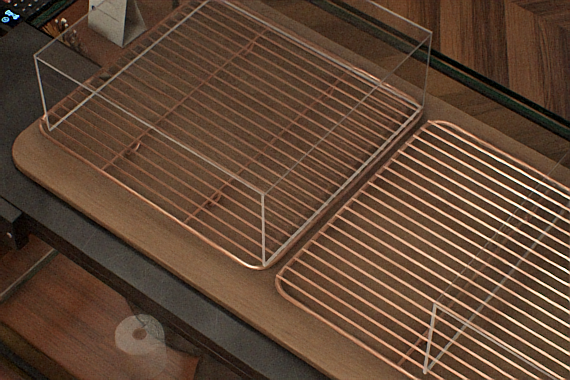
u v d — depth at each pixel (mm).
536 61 3073
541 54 3088
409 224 1286
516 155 1342
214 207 1298
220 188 1296
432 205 1281
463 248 1267
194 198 1306
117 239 1286
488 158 1339
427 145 1350
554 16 3170
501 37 3123
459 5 3193
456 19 3162
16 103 1400
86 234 1290
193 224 1285
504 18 3165
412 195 1289
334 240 1254
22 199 1317
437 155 1342
